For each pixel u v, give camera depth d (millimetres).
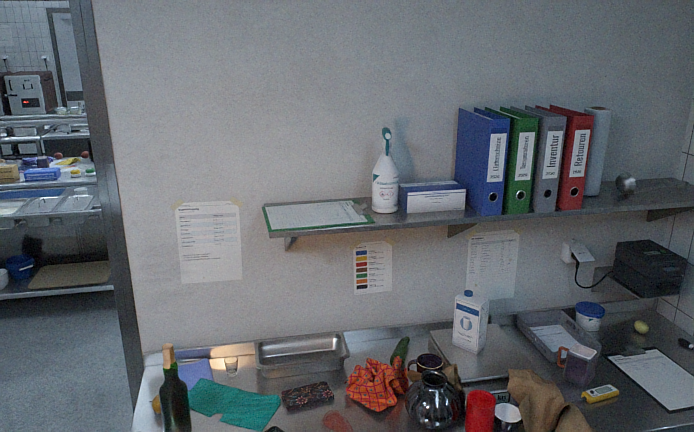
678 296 2247
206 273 1949
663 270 1978
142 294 1929
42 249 4248
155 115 1745
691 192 2017
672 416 1729
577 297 2312
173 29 1675
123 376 3360
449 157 1991
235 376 1923
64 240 4259
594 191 1965
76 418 3010
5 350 3622
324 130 1868
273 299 2035
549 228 2173
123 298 1913
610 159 2127
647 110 2089
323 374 1933
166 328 1988
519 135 1714
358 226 1701
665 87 2072
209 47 1711
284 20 1729
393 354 1960
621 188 1969
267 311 2046
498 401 1738
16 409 3080
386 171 1759
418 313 2181
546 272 2239
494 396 1728
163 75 1711
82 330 3851
